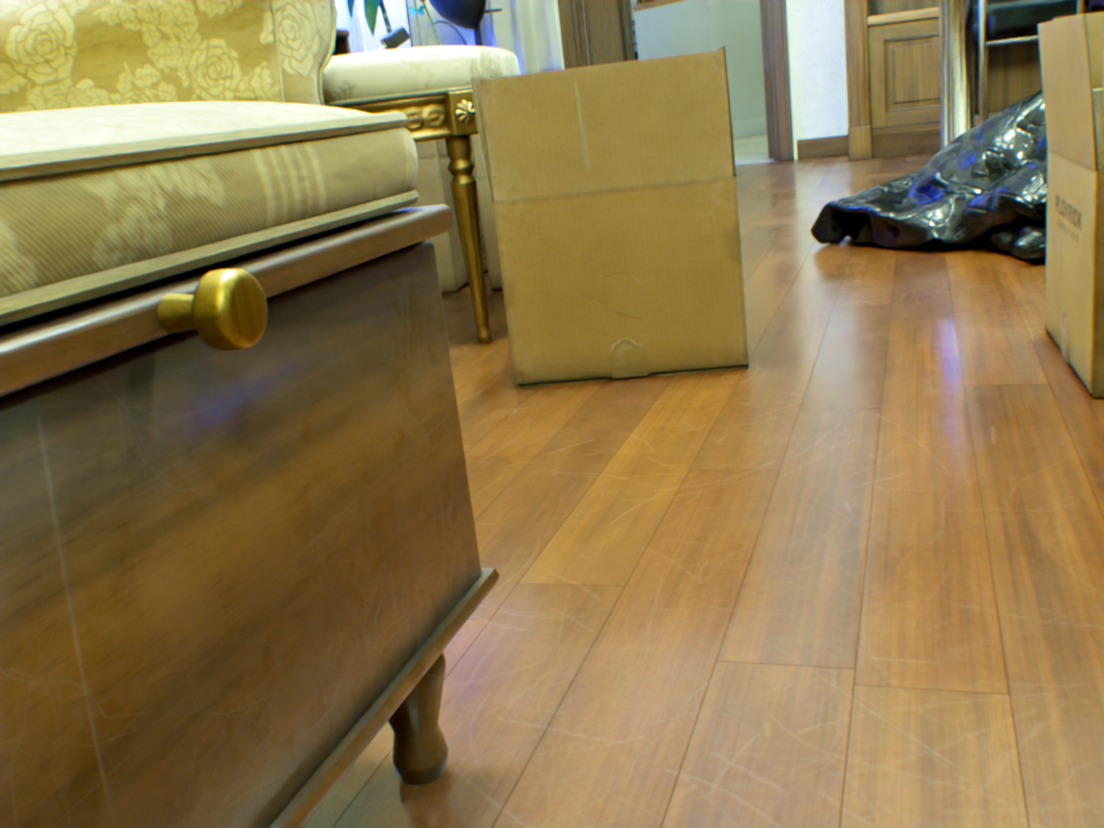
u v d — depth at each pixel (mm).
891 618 749
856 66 4273
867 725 631
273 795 423
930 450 1059
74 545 327
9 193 304
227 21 1415
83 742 329
